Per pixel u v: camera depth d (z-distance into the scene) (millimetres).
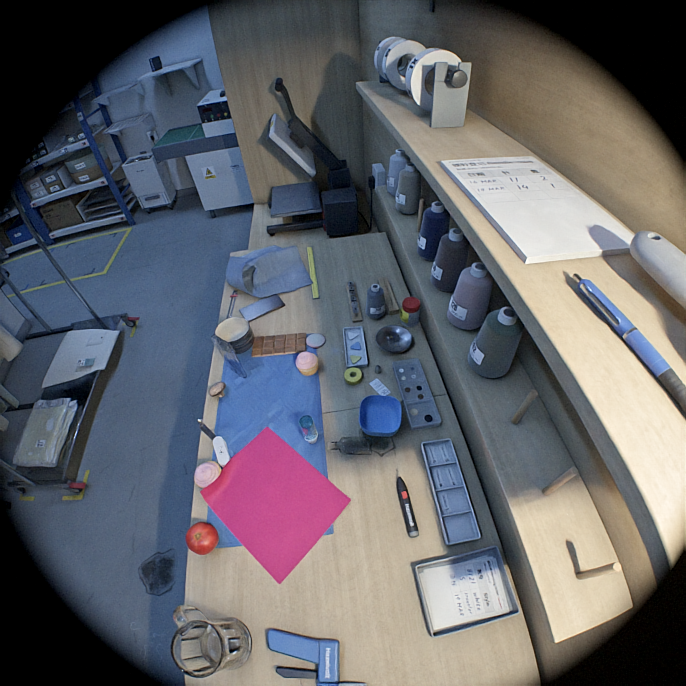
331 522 671
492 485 669
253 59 1243
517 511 367
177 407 1807
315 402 856
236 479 738
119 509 1454
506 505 380
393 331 991
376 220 1577
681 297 179
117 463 1604
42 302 2526
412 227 756
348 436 793
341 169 1413
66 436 1576
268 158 1584
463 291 492
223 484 727
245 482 733
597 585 308
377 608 571
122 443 1677
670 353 181
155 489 1516
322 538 655
